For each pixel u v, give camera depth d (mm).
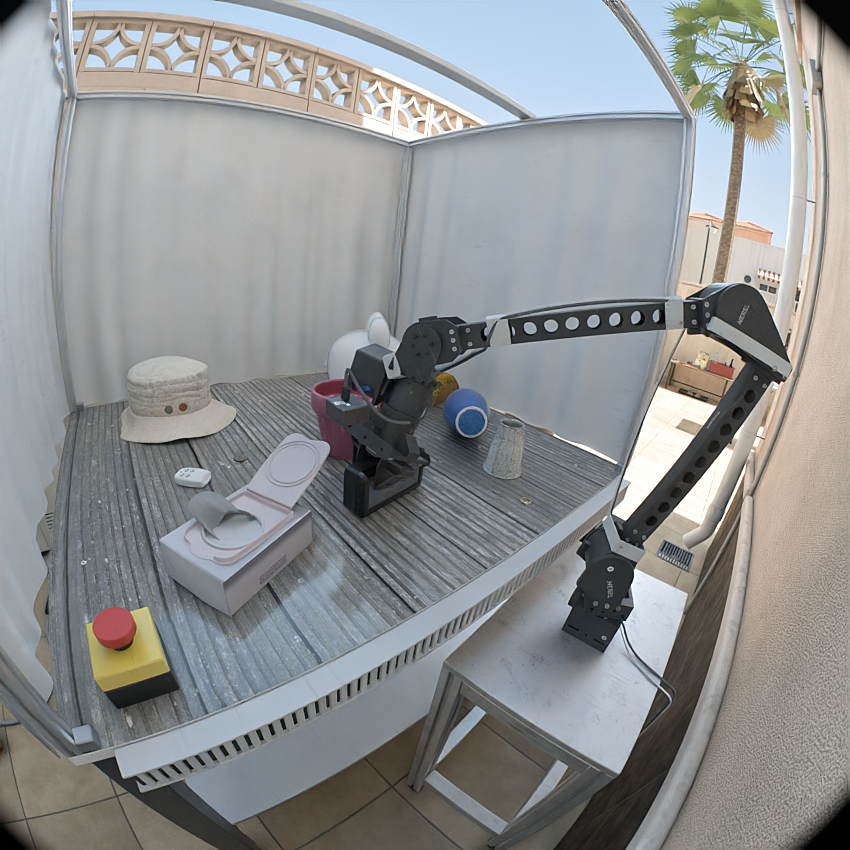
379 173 1134
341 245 1155
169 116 684
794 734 186
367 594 439
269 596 413
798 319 1176
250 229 951
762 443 1367
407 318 1349
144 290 828
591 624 547
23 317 445
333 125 942
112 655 244
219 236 915
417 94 2030
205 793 505
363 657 359
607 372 846
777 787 149
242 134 824
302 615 396
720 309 352
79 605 327
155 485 573
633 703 445
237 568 376
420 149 1127
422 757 671
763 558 663
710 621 847
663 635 565
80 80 860
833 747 117
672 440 3337
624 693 464
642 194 680
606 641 532
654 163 638
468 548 537
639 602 646
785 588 443
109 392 848
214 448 717
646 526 490
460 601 446
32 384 489
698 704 460
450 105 2201
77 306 731
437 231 1160
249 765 593
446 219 1120
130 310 819
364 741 696
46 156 448
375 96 1916
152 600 368
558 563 751
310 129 930
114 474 578
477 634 575
